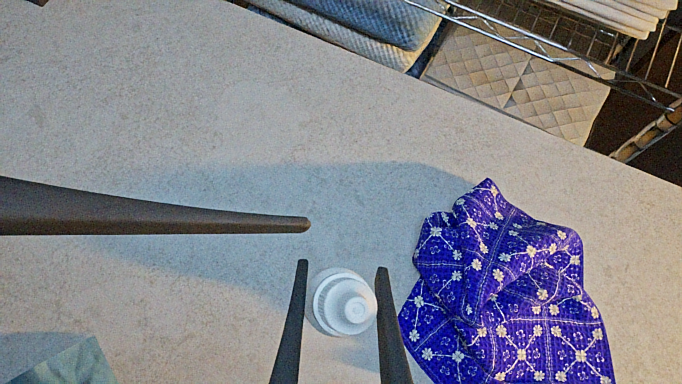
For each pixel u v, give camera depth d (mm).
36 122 570
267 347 479
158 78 595
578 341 482
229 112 579
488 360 455
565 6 589
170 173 548
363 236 524
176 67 602
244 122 574
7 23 623
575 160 562
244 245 518
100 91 587
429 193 543
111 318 488
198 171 549
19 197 128
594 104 827
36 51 607
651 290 506
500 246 474
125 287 499
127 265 508
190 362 473
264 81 596
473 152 564
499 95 829
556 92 833
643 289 507
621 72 576
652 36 989
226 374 469
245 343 480
